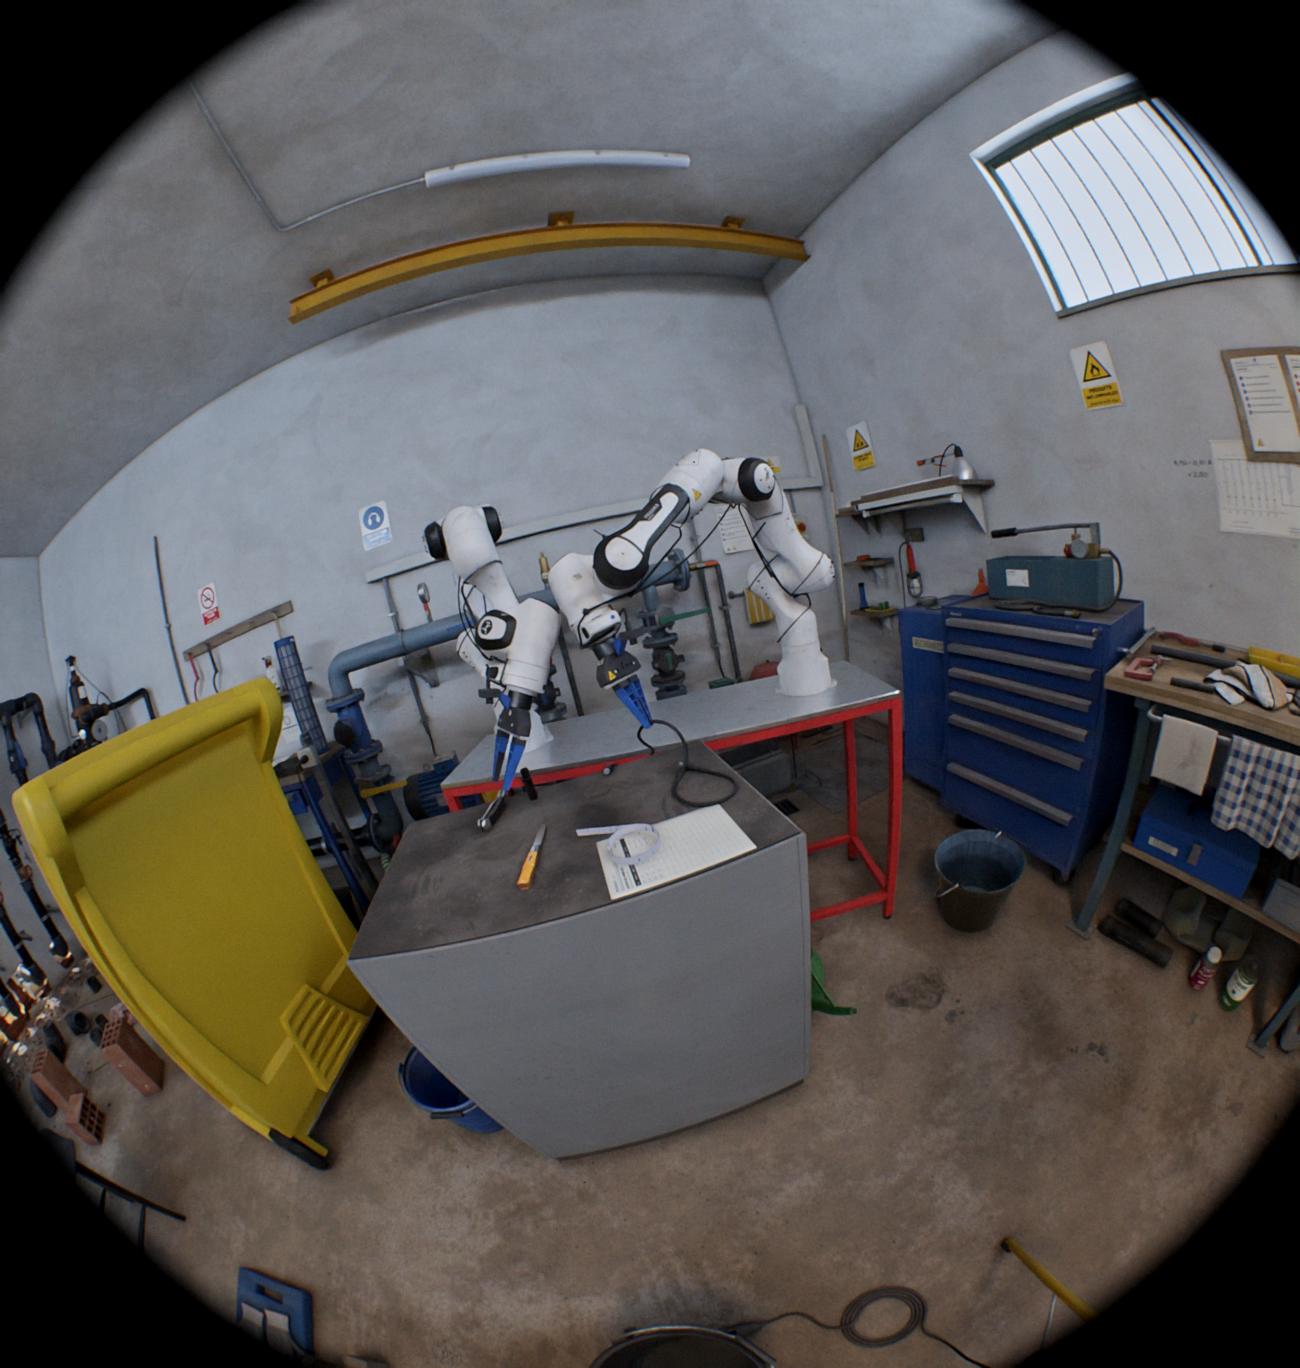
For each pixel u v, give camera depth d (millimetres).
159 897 471
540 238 1442
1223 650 532
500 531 1075
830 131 803
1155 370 524
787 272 2017
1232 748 347
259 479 1745
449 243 1300
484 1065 531
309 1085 623
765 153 1022
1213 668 512
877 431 2017
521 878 589
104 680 1479
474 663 1209
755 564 1204
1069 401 934
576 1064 576
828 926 1339
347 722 1760
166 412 1205
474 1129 720
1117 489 892
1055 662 962
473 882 613
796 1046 724
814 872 1633
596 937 528
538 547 2324
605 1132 652
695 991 597
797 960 644
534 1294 266
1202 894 543
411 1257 290
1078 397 888
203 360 1096
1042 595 1140
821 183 1212
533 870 614
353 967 444
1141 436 706
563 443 2238
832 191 1268
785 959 634
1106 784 928
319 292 1186
